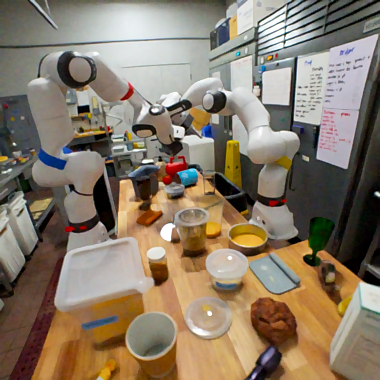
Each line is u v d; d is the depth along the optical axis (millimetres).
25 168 2215
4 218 1739
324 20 1244
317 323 474
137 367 421
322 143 1432
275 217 825
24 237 2012
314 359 405
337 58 1182
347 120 1206
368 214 1437
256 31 1945
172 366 411
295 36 1492
